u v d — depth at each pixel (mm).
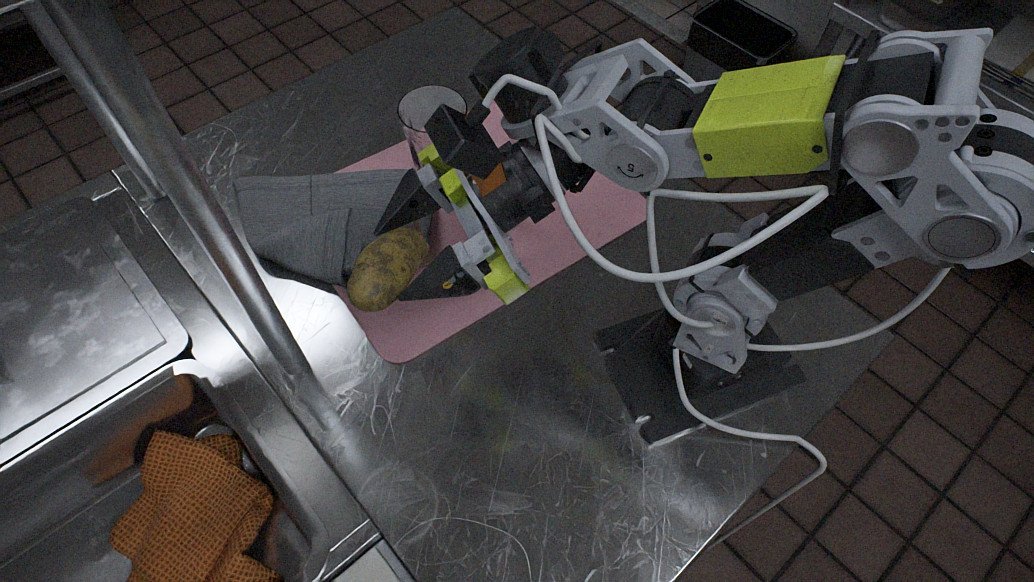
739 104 391
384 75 865
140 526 629
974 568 1413
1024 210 338
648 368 632
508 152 495
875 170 347
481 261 478
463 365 636
